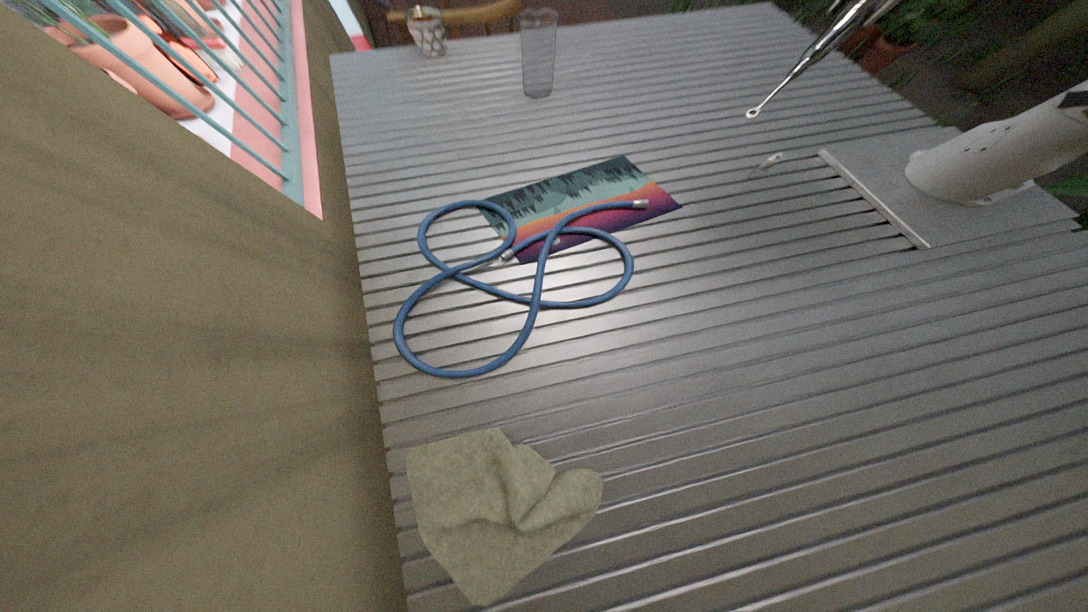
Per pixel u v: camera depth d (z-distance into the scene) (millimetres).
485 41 689
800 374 385
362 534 353
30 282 176
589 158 531
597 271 435
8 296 166
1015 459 334
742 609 283
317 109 683
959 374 373
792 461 333
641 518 312
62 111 220
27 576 142
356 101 601
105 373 192
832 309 410
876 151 520
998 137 404
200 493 217
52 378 171
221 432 245
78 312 190
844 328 399
